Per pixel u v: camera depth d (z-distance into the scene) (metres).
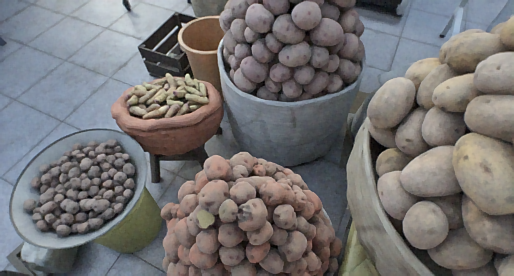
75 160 0.932
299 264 0.526
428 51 1.825
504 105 0.363
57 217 0.839
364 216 0.585
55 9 2.180
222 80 1.065
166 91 1.102
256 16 0.806
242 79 0.958
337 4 0.849
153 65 1.648
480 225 0.390
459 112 0.459
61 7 2.194
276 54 0.902
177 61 1.519
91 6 2.195
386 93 0.499
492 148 0.368
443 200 0.457
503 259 0.420
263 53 0.869
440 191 0.434
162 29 1.699
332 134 1.205
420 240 0.441
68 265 1.078
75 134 0.970
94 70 1.782
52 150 0.945
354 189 0.645
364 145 0.598
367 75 1.710
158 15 2.108
